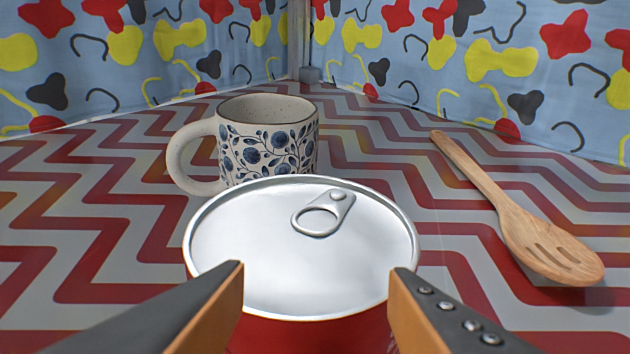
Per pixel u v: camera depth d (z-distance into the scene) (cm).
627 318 25.9
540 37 47.9
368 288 12.7
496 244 32.4
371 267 13.6
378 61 64.5
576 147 48.6
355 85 70.6
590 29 43.7
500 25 50.3
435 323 6.7
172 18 56.9
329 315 11.3
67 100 50.2
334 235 15.1
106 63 52.3
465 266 29.8
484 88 54.3
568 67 46.3
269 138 29.7
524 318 25.6
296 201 17.2
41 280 26.9
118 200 36.0
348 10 66.4
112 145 46.2
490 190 37.4
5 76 44.7
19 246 29.9
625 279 29.2
